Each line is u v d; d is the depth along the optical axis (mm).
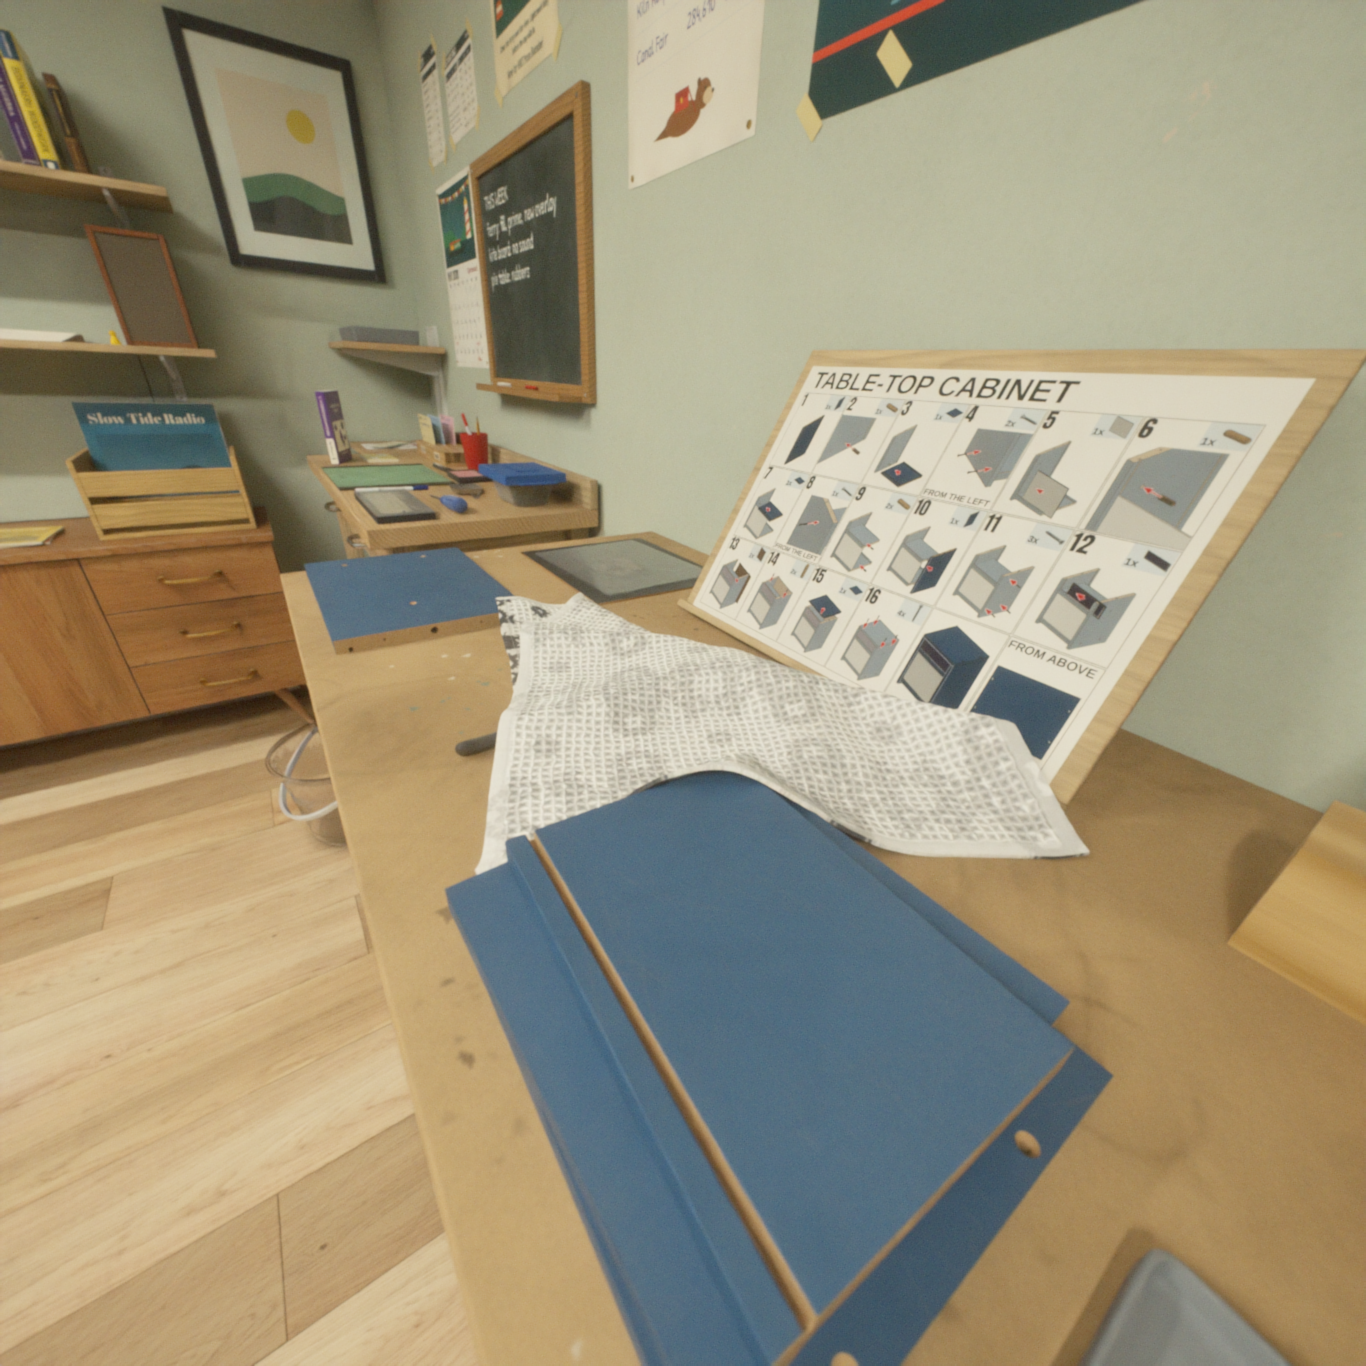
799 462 628
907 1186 173
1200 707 466
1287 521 401
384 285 1897
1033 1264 193
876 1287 175
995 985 233
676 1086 199
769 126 665
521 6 1018
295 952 1265
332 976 1220
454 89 1320
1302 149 357
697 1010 218
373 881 322
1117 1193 211
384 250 1860
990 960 261
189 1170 921
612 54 854
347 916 1352
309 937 1299
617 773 409
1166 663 477
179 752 1874
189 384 1738
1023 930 313
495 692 514
